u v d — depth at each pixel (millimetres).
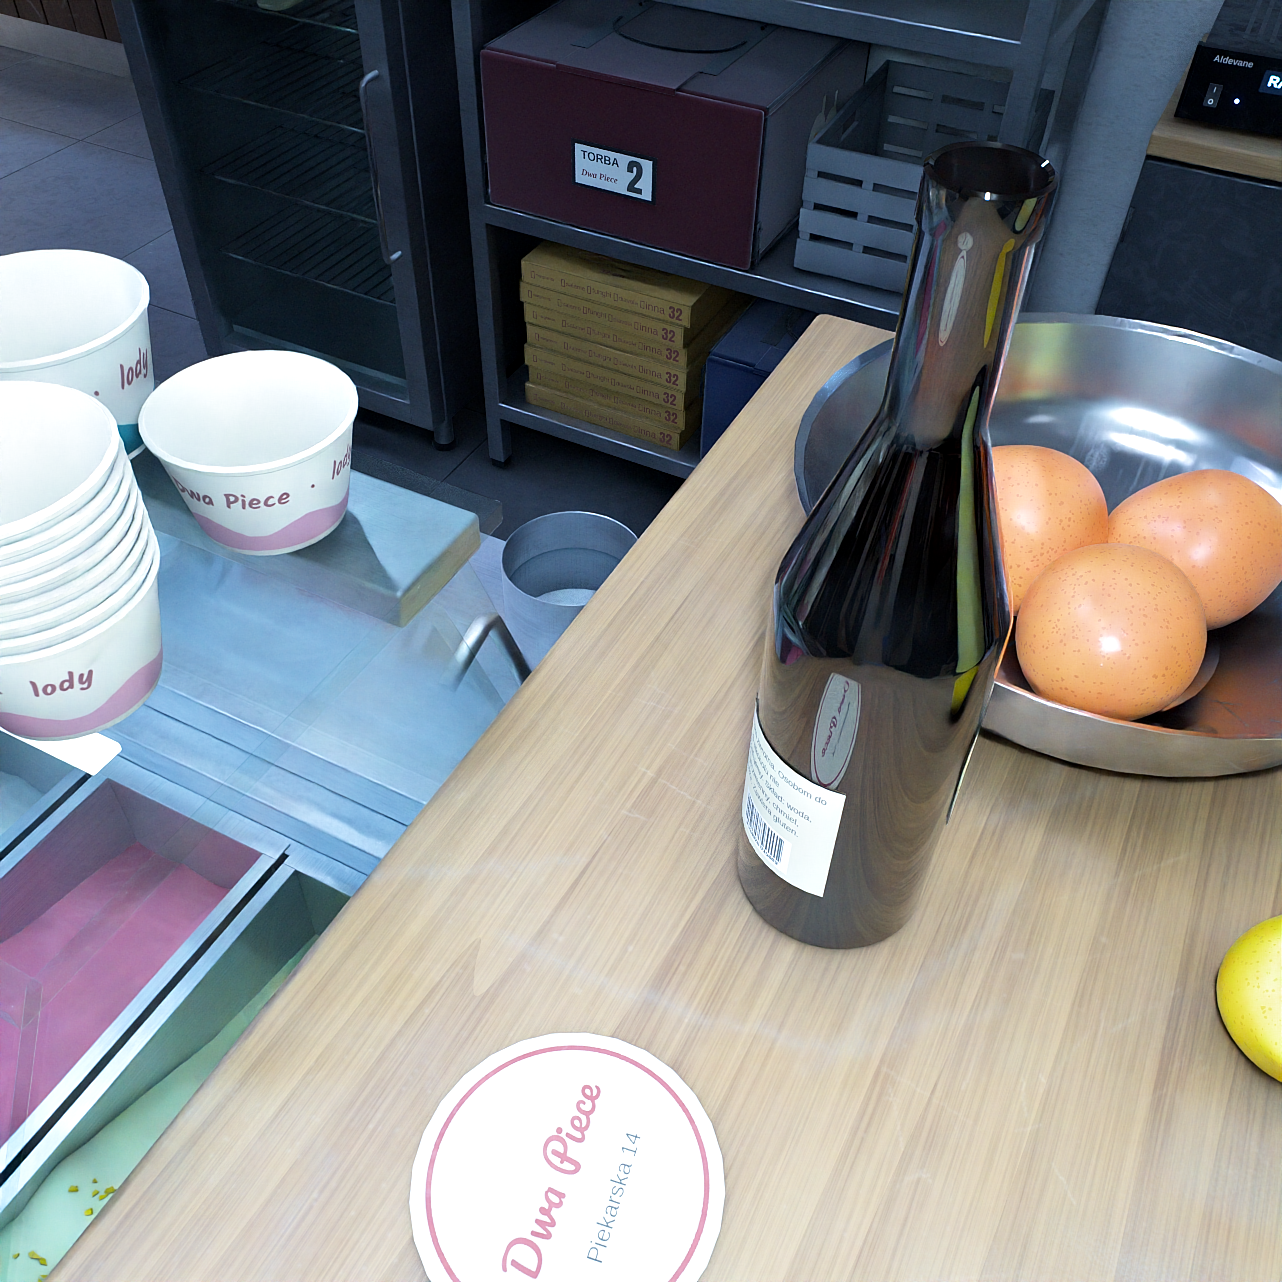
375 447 2485
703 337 2141
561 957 415
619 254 1980
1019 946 422
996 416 597
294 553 455
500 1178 361
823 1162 368
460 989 406
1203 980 415
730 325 2225
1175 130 1572
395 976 409
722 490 600
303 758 825
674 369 2121
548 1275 343
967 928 427
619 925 425
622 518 2341
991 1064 391
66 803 860
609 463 2465
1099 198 2061
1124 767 430
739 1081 386
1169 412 585
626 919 426
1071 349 586
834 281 1881
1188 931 428
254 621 937
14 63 3885
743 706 499
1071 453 595
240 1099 378
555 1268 344
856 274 1860
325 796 834
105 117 3608
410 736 827
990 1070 390
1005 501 500
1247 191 1561
